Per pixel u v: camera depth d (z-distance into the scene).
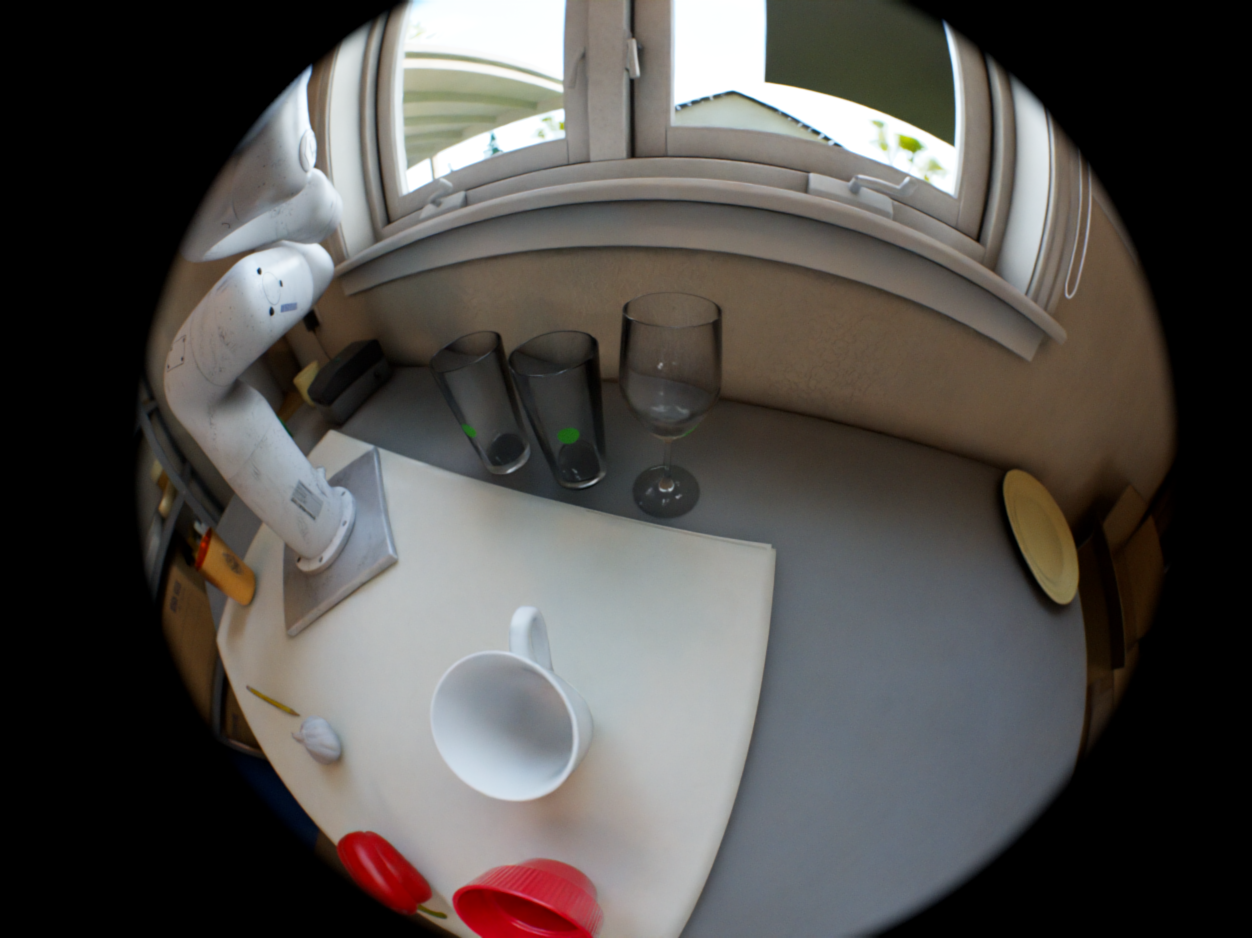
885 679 0.192
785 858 0.092
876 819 0.097
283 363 0.642
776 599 0.256
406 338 0.513
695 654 0.214
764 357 0.394
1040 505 0.283
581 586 0.252
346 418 0.432
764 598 0.243
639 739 0.170
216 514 0.328
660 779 0.148
